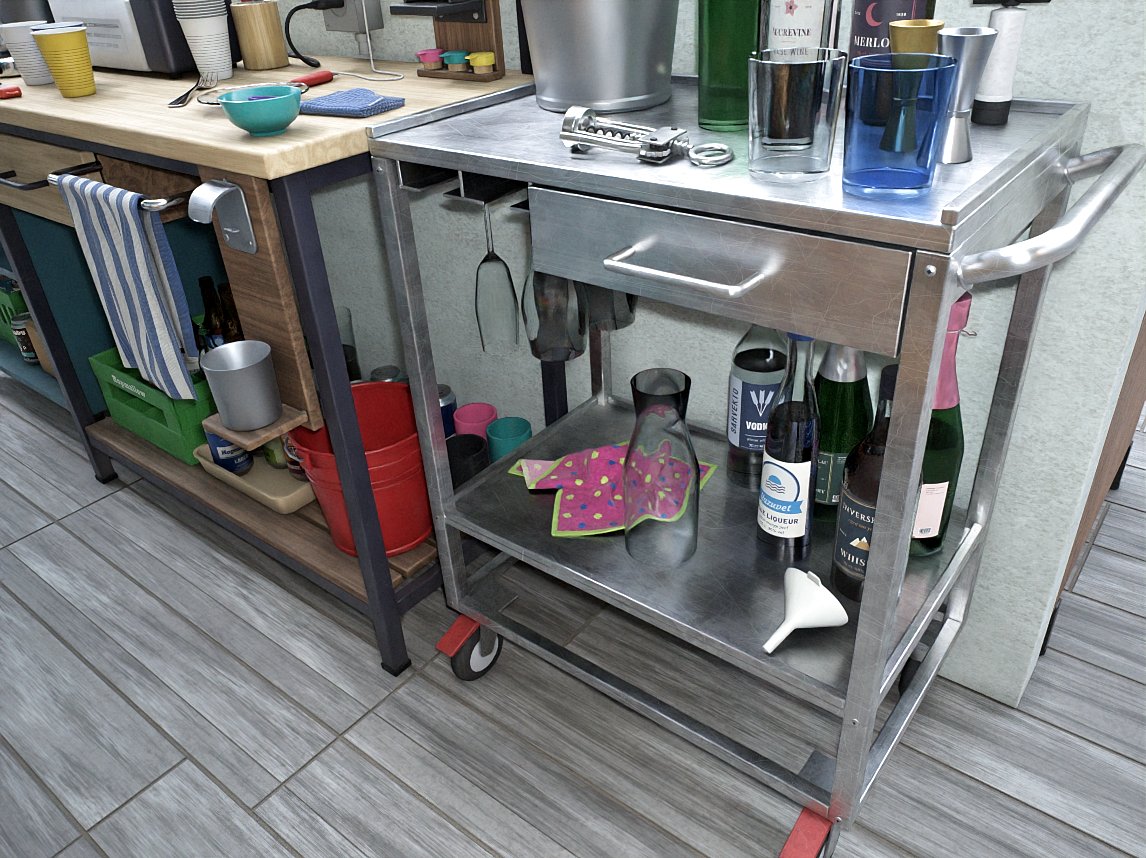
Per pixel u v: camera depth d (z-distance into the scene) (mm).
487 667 1326
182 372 1171
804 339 920
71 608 1521
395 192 960
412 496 1330
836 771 914
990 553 1145
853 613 986
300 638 1427
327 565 1362
